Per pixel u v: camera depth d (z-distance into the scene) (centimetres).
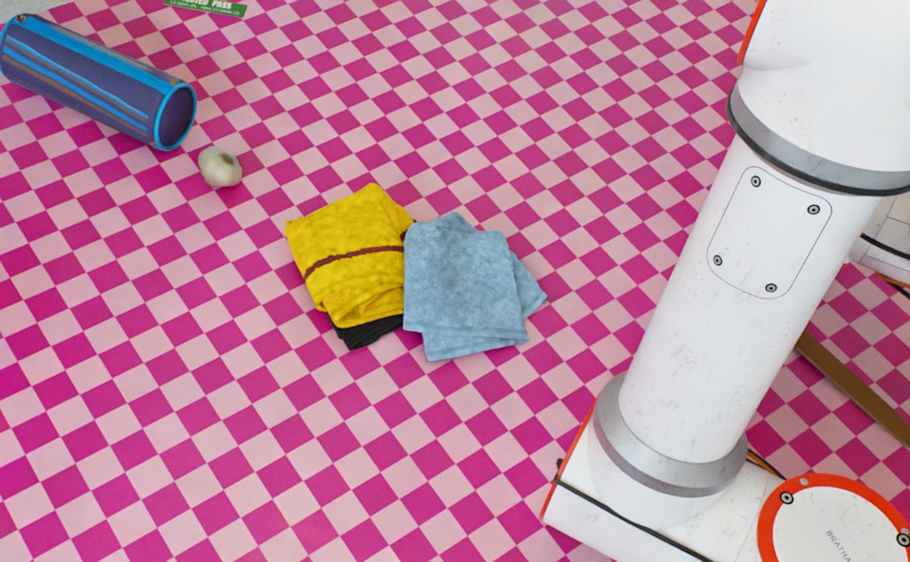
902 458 105.0
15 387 101.0
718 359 67.8
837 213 59.7
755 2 143.3
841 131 55.0
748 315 65.1
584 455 79.1
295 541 94.6
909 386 110.0
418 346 107.4
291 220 111.5
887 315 115.0
